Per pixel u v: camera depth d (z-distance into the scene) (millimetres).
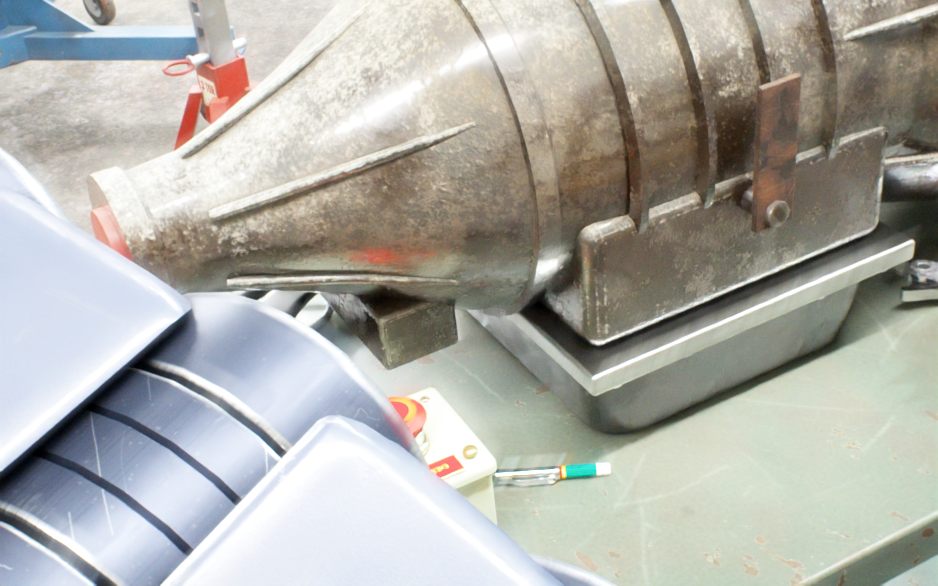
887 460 883
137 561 147
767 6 824
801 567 812
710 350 905
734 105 821
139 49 2506
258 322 171
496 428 944
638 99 791
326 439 161
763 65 819
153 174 780
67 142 2552
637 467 897
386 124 771
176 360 166
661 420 930
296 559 152
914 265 1022
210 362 166
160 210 767
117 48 2513
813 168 875
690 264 860
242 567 149
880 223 957
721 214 852
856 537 829
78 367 161
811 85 843
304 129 779
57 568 144
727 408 940
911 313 1012
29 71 2843
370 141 772
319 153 775
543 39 779
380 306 857
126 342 164
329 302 932
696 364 907
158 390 162
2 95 2753
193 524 152
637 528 851
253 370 165
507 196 780
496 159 771
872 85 867
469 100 765
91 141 2547
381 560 156
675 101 801
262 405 163
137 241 756
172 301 171
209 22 2016
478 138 767
